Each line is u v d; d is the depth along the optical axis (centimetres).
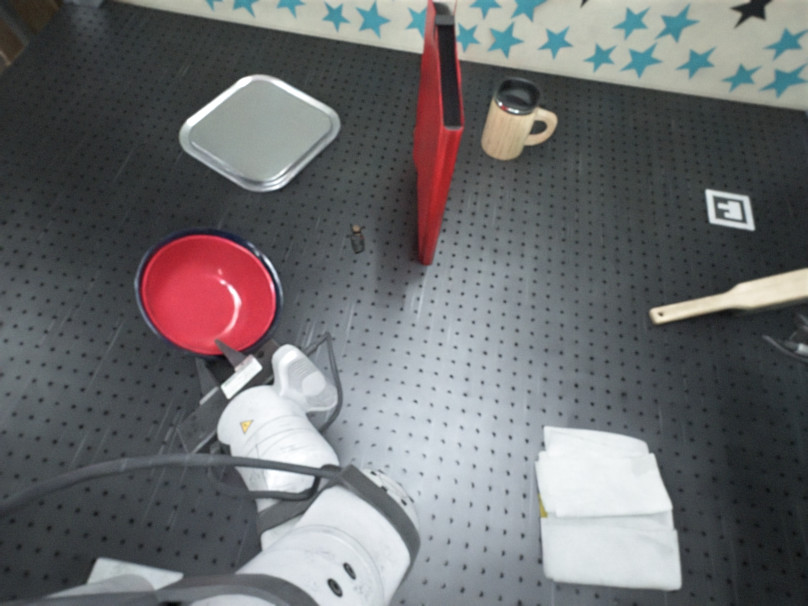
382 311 72.3
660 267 78.4
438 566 56.7
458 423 64.8
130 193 80.6
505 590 55.9
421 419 64.8
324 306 72.3
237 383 43.9
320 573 16.8
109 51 97.0
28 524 57.1
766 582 57.7
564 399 67.1
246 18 102.2
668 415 66.7
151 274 52.8
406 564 24.6
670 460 63.8
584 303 74.5
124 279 72.9
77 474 16.9
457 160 87.6
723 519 60.7
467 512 59.6
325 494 25.8
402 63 99.7
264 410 37.2
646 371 69.6
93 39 98.5
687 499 61.6
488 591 55.8
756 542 59.7
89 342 67.9
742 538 59.8
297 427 35.7
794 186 88.0
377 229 79.8
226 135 86.2
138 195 80.5
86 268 73.5
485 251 78.4
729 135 93.7
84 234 76.4
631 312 74.2
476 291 74.7
